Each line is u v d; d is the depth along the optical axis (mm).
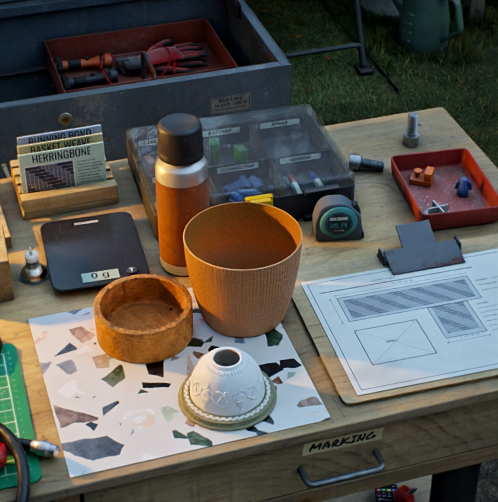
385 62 4451
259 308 1843
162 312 1934
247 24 3494
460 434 1890
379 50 4539
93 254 2047
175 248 1991
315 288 1988
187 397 1770
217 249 1960
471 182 2247
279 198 2124
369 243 2102
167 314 1929
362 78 4390
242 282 1801
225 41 3850
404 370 1827
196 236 1916
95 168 2174
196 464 1699
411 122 2331
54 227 2111
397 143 2368
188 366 1845
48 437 1726
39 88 3747
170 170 1913
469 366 1834
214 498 1802
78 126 3168
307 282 2001
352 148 2353
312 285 1995
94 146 2148
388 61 4452
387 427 1829
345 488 1880
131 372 1835
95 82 3578
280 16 4799
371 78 4388
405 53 4486
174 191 1925
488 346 1871
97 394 1796
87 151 2149
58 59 3635
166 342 1837
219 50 3675
